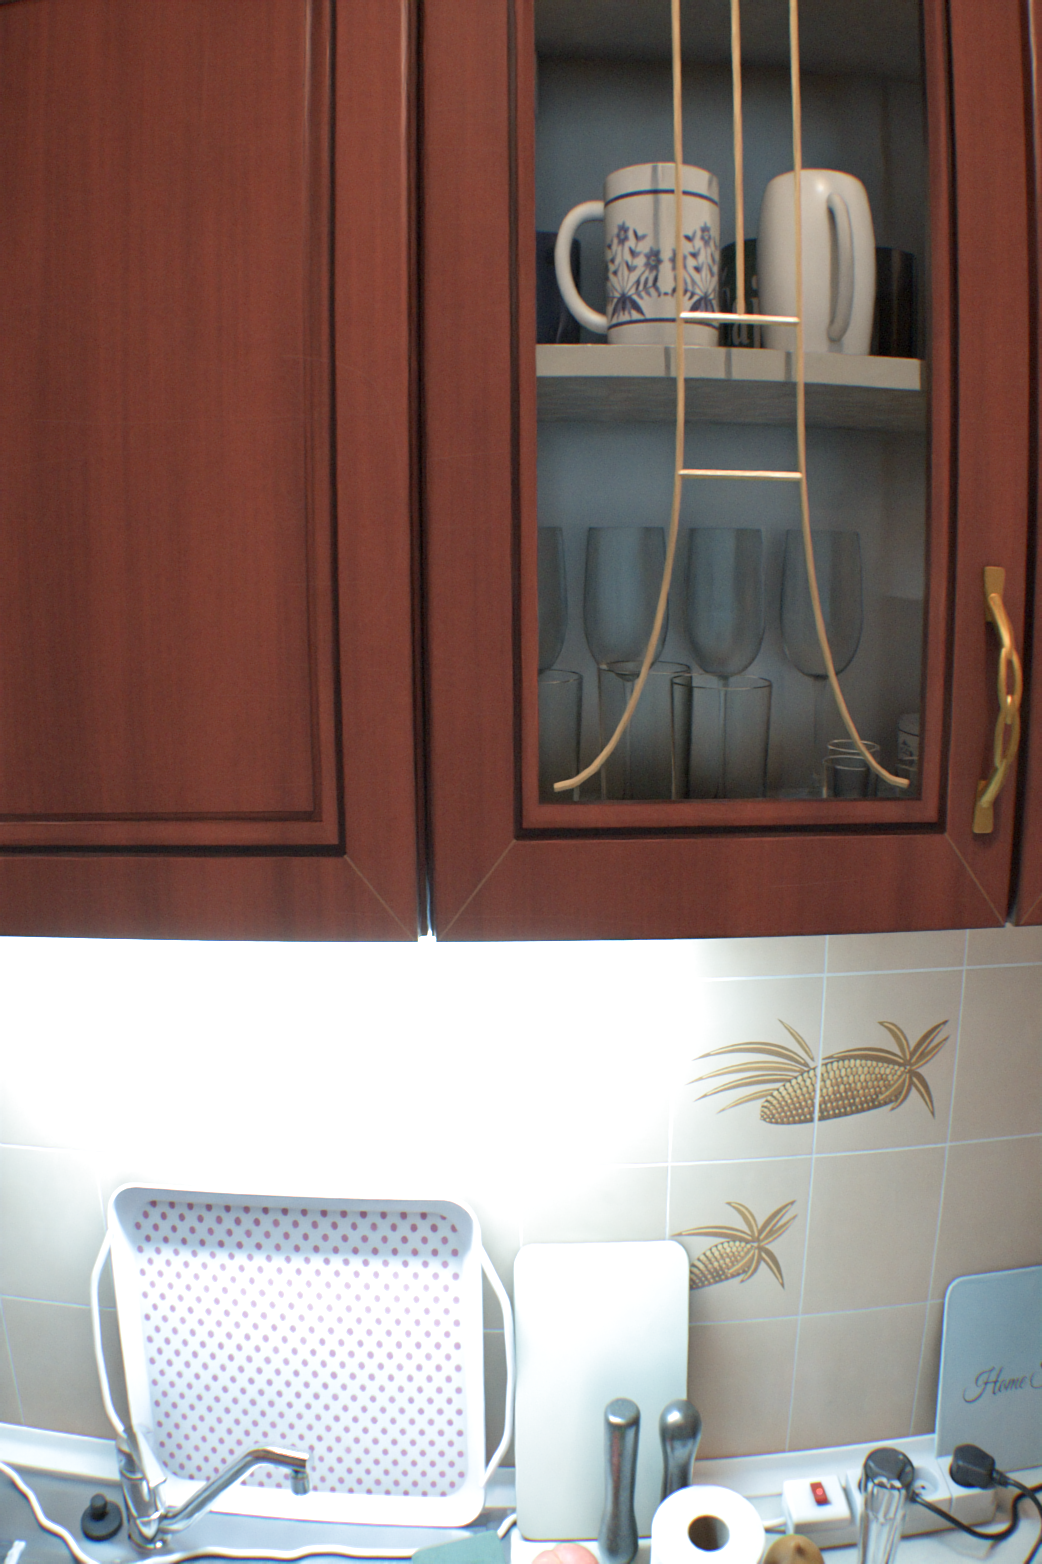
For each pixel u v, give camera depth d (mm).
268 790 639
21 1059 996
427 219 580
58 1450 1065
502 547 610
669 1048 991
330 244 588
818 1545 973
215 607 621
